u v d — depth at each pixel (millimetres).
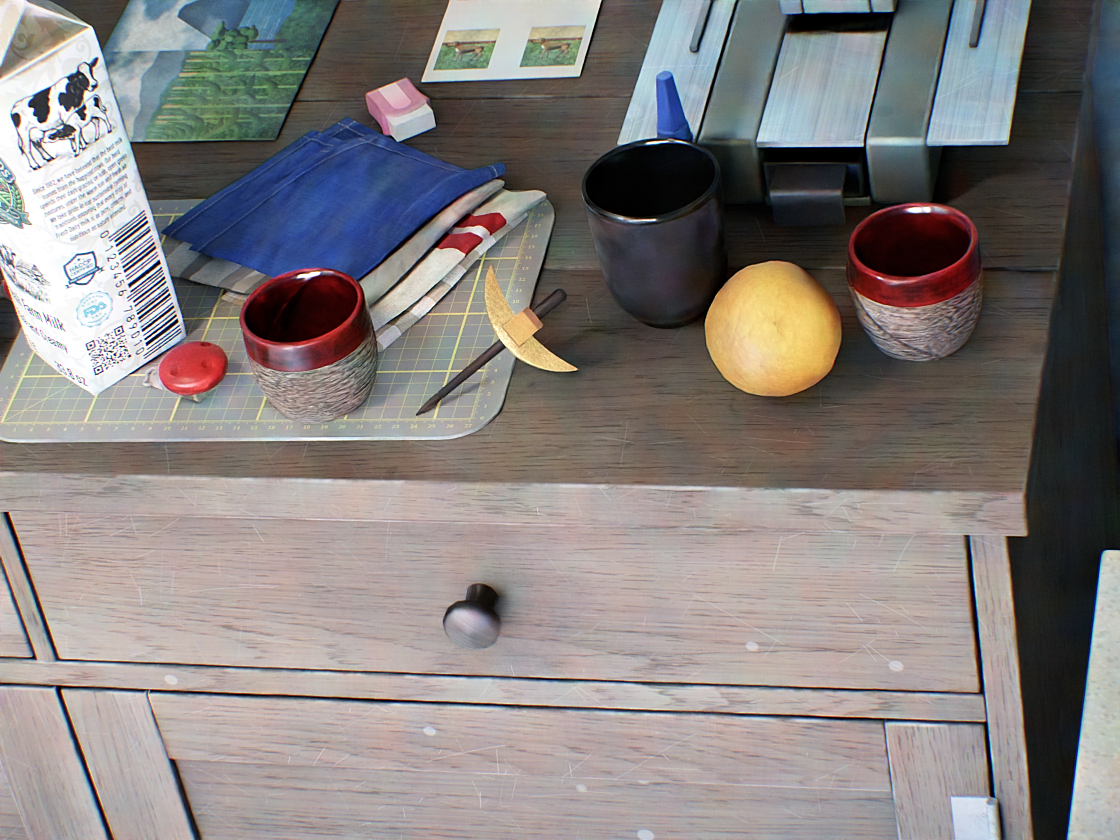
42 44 1686
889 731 1764
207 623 1827
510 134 1937
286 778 1910
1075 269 1974
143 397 1792
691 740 1802
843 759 1786
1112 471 2236
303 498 1725
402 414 1742
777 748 1792
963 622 1699
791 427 1683
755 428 1687
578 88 1962
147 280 1785
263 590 1800
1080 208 2001
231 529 1774
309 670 1837
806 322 1660
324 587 1788
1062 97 1872
